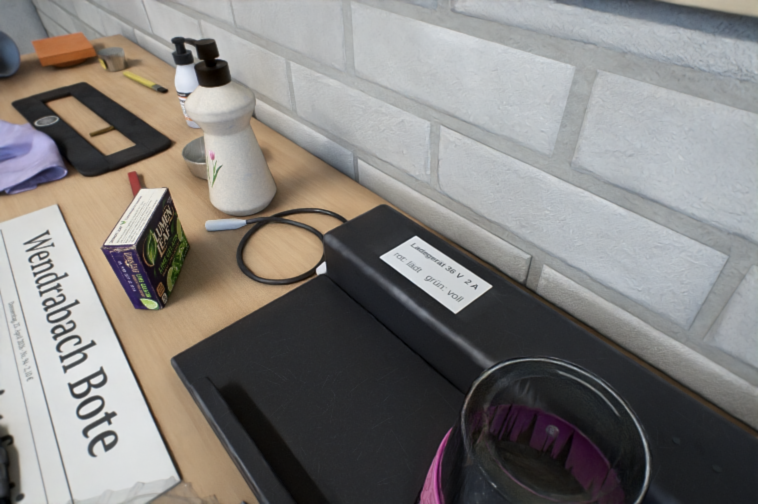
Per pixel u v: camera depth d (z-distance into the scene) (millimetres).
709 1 223
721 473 239
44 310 416
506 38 338
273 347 362
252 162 488
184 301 423
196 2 699
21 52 1881
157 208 411
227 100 441
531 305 329
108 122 701
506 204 404
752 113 247
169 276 427
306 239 485
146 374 365
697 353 333
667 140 282
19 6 1811
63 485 299
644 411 266
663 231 310
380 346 360
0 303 424
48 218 522
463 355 308
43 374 364
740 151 256
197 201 544
